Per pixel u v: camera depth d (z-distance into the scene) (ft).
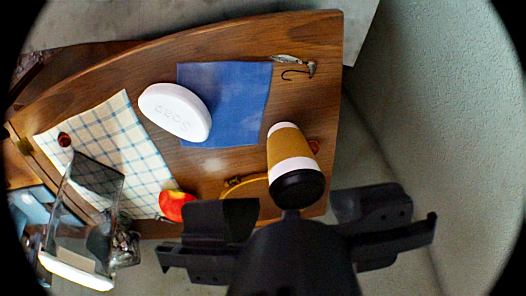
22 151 0.884
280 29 0.783
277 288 0.207
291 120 1.091
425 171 1.631
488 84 0.817
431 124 1.470
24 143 0.854
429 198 1.594
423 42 1.314
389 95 2.023
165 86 0.822
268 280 0.225
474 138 1.023
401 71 1.720
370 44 2.120
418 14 1.247
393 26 1.620
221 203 0.456
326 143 1.232
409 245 0.367
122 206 1.390
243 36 0.784
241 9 0.858
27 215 1.359
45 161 0.993
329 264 0.252
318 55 0.876
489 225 0.880
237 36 0.781
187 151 1.131
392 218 0.384
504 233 0.731
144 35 0.850
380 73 2.090
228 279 0.434
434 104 1.387
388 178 2.172
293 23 0.772
